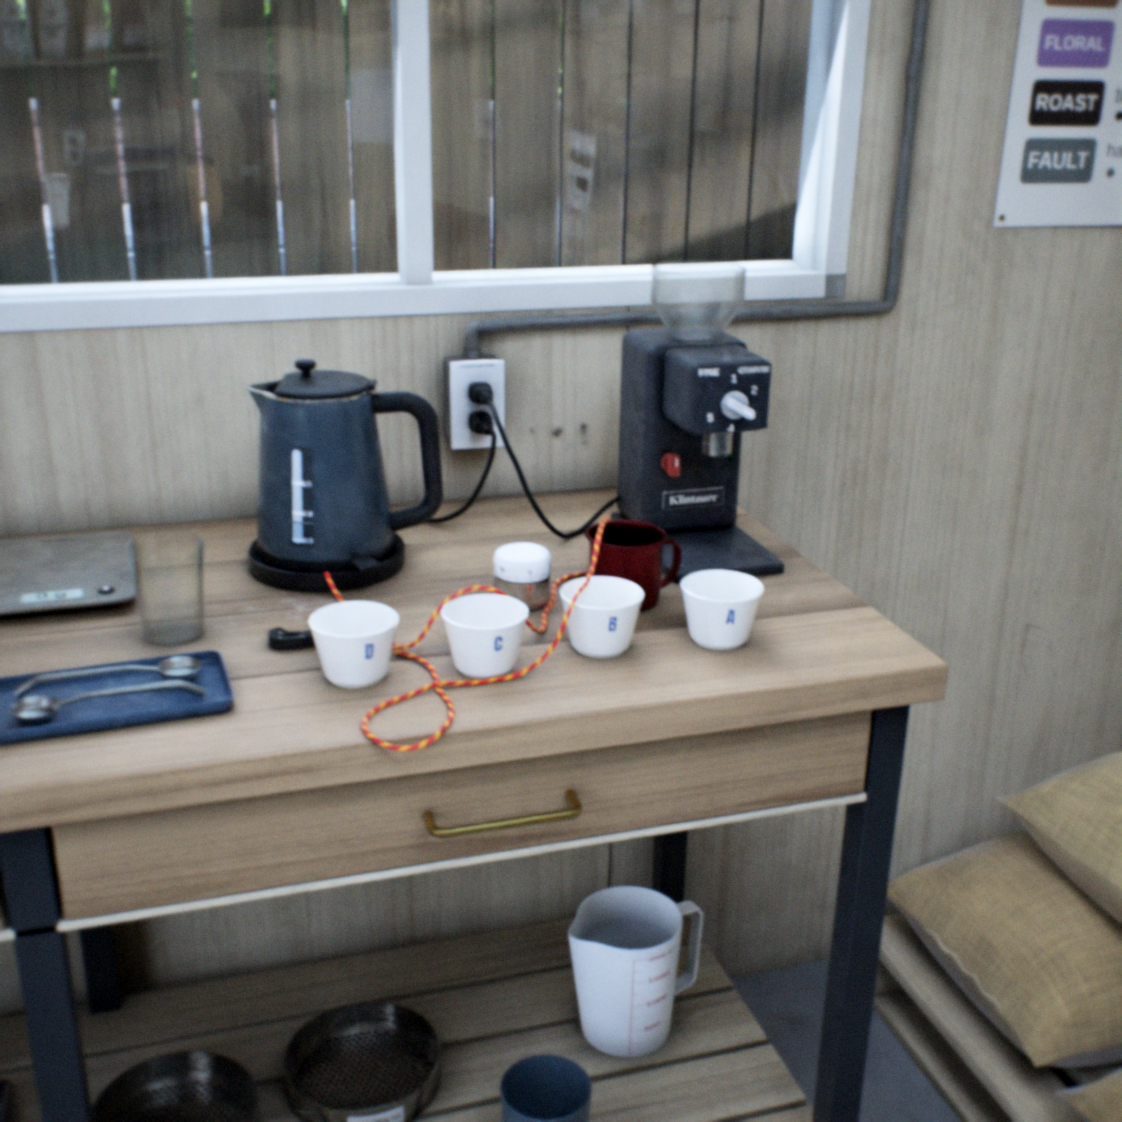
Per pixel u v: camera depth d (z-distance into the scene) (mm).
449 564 1569
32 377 1584
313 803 1204
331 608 1296
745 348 1577
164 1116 1657
